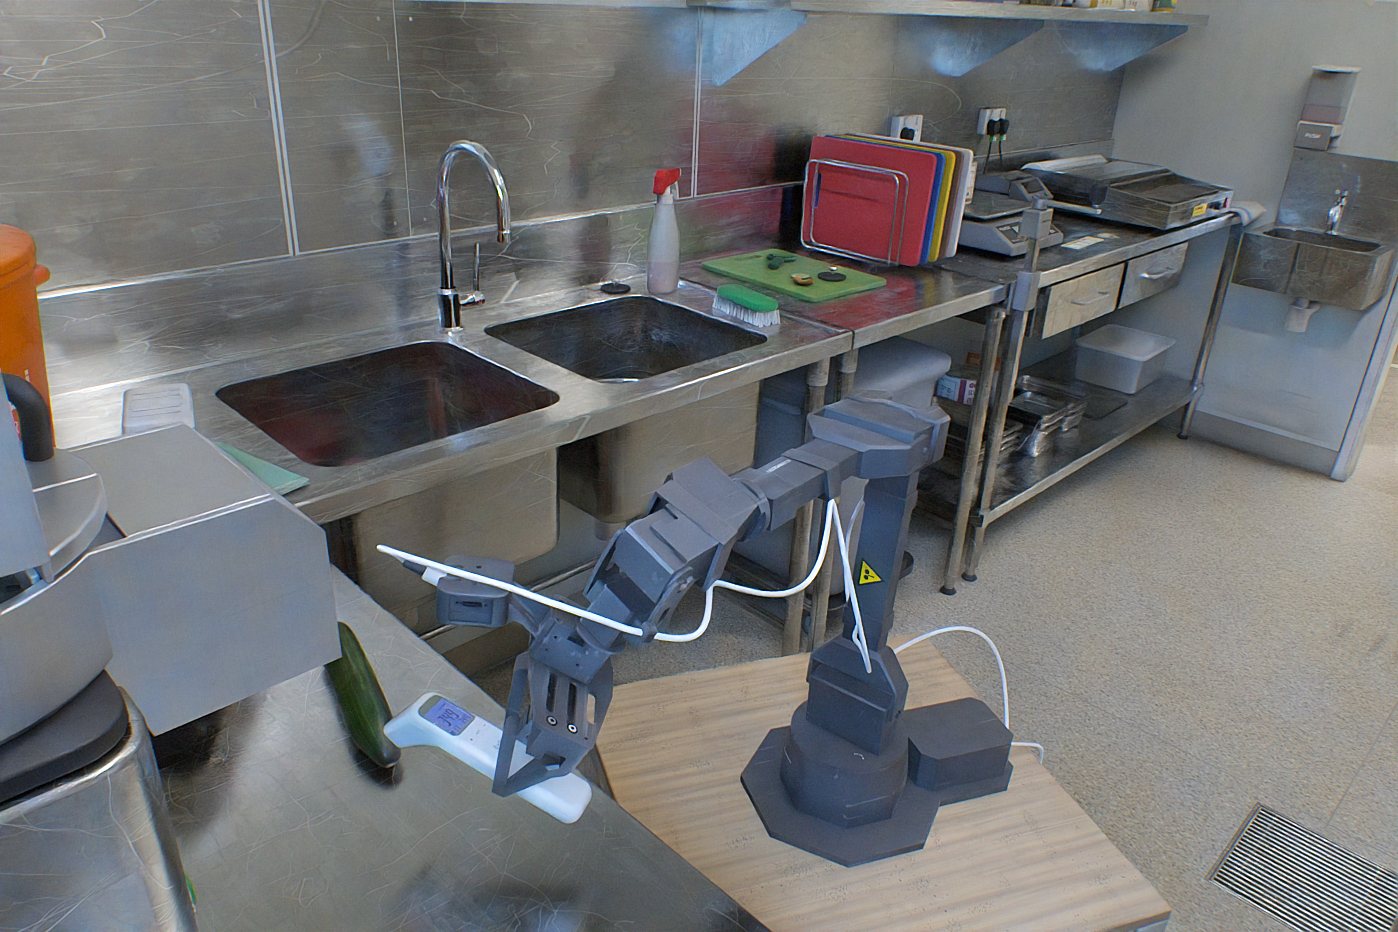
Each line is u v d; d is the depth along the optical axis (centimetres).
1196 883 188.4
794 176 259.7
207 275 162.0
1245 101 346.6
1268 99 341.4
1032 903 95.7
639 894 71.9
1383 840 199.9
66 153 144.4
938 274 239.4
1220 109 353.0
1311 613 276.2
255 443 140.1
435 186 177.4
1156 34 343.7
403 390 183.8
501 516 157.8
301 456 173.4
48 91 140.3
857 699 101.1
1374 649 261.4
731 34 220.5
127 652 50.2
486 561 68.0
